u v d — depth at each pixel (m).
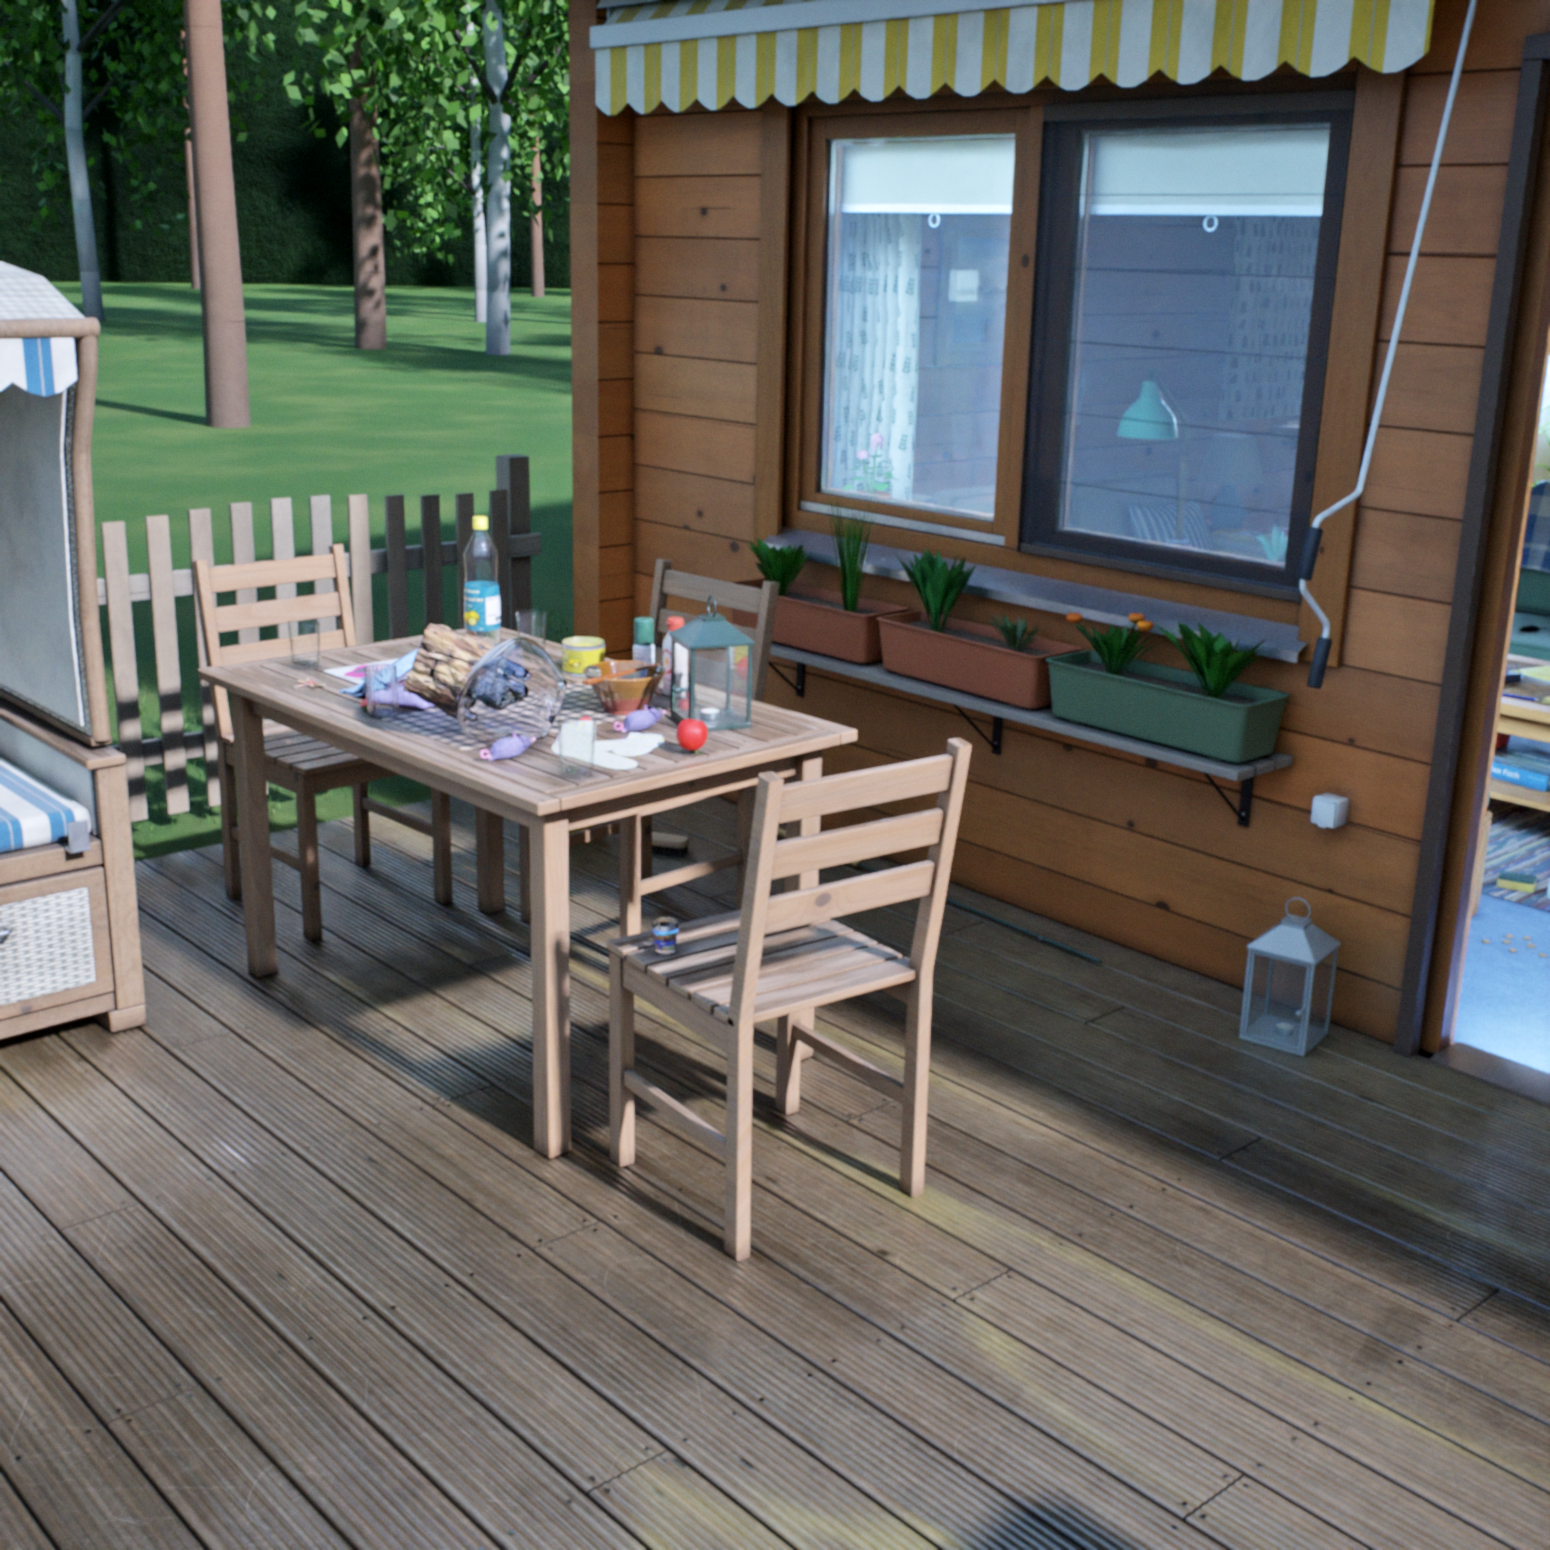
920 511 4.898
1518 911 4.869
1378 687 3.908
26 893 3.732
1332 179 3.833
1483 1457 2.655
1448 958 3.920
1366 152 3.699
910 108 4.656
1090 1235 3.224
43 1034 3.921
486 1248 3.135
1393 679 3.878
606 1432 2.664
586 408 5.646
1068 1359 2.861
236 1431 2.644
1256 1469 2.614
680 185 5.345
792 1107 3.638
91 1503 2.490
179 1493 2.512
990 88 4.396
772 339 5.131
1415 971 3.914
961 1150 3.512
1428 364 3.698
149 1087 3.691
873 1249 3.160
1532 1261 3.171
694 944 3.319
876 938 4.570
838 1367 2.830
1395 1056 3.968
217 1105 3.624
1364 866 4.009
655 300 5.523
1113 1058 3.930
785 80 4.680
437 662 3.472
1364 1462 2.635
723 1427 2.678
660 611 4.712
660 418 5.602
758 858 2.872
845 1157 3.475
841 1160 3.463
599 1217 3.246
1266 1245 3.203
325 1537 2.435
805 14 4.565
